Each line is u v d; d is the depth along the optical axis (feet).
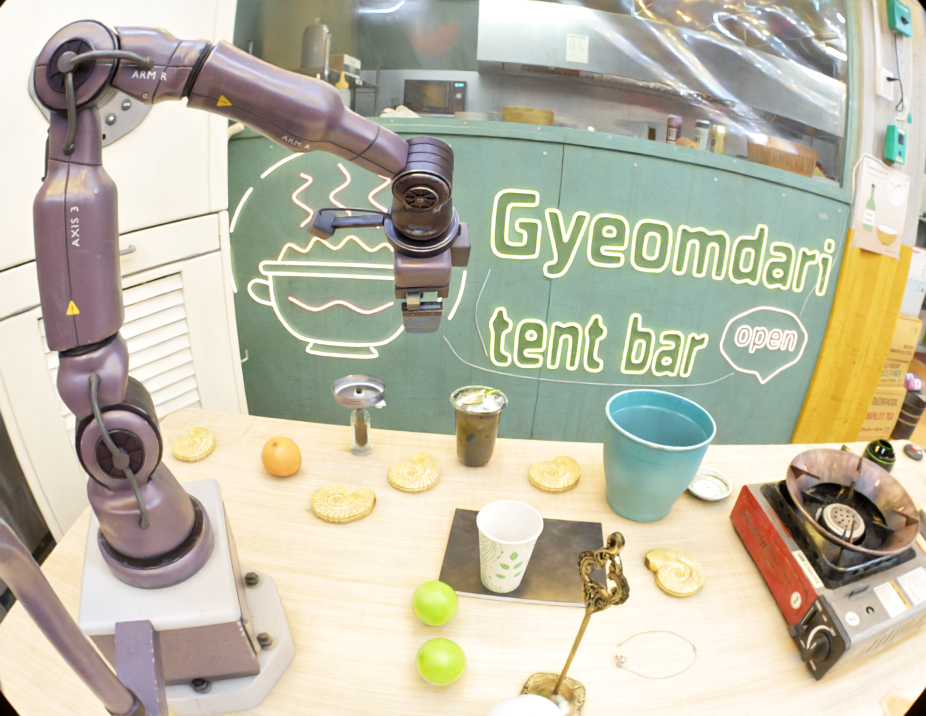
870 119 3.925
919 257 4.896
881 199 4.286
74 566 1.760
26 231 2.007
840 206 4.463
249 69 0.965
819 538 1.910
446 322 5.275
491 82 13.016
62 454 2.502
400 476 2.712
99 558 1.256
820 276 4.784
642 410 2.743
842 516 1.950
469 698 1.548
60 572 1.693
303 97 1.039
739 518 2.319
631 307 5.115
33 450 2.294
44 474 2.381
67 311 0.945
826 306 4.954
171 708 1.237
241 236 4.980
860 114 3.972
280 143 1.132
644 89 12.519
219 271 3.375
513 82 12.984
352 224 1.563
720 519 2.482
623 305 5.112
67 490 2.555
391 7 12.148
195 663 1.235
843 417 5.471
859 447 3.085
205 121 2.873
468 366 5.462
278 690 1.480
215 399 3.620
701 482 2.759
